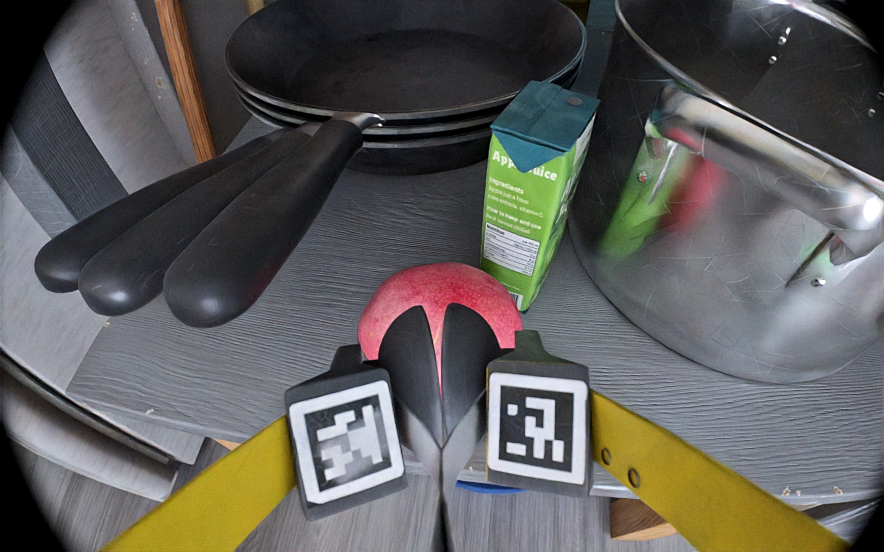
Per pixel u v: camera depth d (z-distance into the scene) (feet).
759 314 0.594
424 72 1.252
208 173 0.690
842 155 0.914
